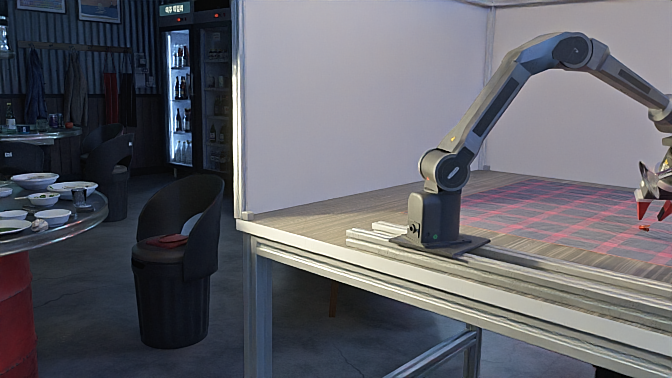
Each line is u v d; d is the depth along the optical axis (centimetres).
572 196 158.5
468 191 163.7
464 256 91.8
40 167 398.7
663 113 100.7
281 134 133.5
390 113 163.7
